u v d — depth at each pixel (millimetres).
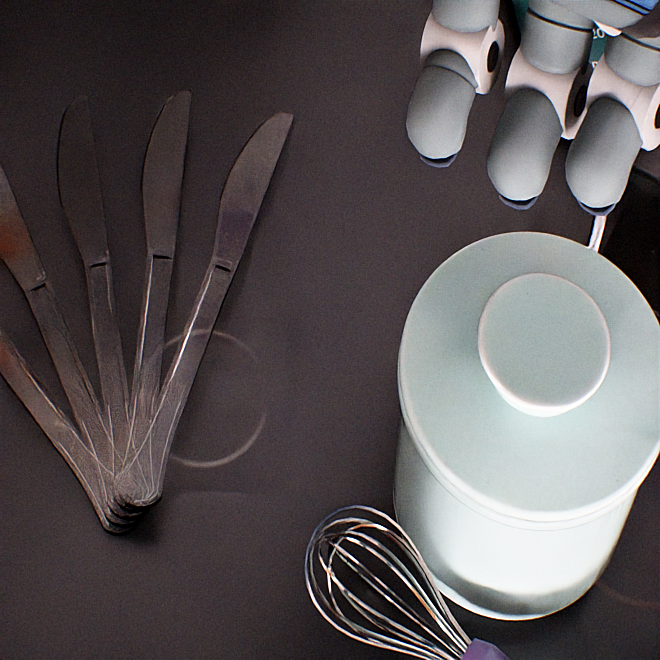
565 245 645
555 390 598
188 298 732
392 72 790
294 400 711
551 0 478
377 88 786
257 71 788
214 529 684
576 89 606
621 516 634
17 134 768
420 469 626
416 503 647
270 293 734
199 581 674
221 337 724
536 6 602
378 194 759
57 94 779
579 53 601
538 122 603
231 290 734
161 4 804
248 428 705
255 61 790
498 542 619
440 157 614
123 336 722
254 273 739
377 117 778
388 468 699
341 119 777
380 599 673
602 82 588
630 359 621
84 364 716
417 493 641
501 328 608
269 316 729
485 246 643
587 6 478
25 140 767
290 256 743
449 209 757
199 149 767
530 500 596
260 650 661
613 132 582
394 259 744
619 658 664
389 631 663
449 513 624
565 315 612
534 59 605
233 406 709
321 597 644
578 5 477
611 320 628
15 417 703
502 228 753
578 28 599
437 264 744
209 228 748
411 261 744
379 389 715
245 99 780
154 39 795
